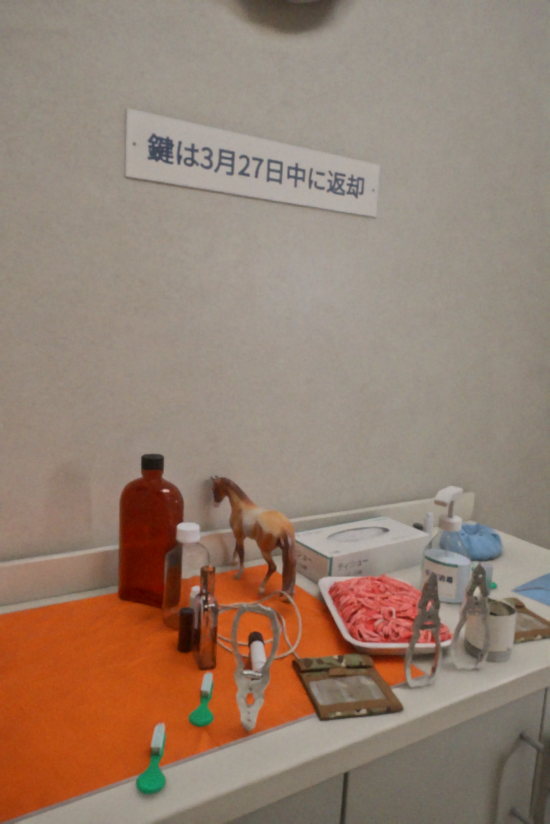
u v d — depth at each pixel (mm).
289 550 893
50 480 909
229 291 1011
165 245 944
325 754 627
